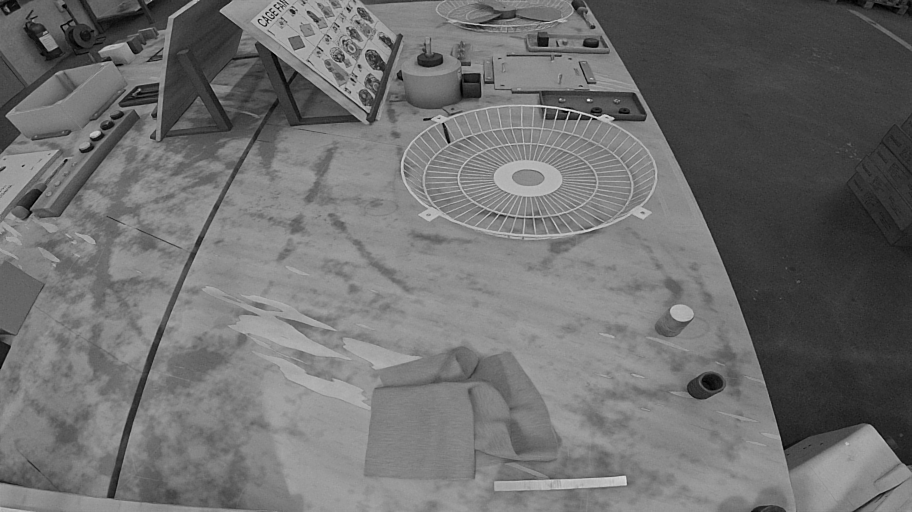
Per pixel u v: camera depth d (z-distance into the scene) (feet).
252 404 1.596
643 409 1.568
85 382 1.631
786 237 5.332
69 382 1.627
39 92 2.931
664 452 1.461
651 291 1.892
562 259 2.007
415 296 1.899
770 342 4.421
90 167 2.505
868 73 8.526
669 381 1.633
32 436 1.460
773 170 6.158
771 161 6.292
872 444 2.581
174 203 2.306
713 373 1.533
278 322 1.826
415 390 1.582
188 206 2.285
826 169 6.201
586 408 1.580
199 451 1.470
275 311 1.860
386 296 1.901
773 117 7.078
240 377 1.667
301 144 2.589
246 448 1.486
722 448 1.456
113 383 1.634
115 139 2.706
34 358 1.695
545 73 3.046
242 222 2.194
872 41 9.958
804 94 7.667
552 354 1.721
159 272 2.002
